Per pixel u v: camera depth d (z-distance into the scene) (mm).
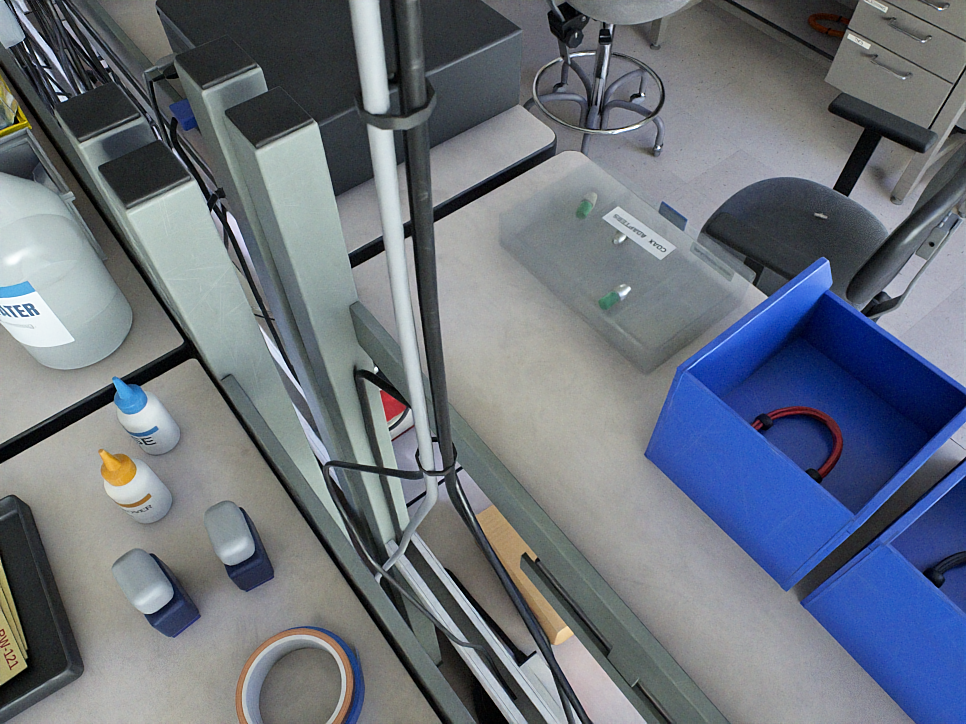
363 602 527
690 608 519
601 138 2926
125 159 471
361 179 752
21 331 591
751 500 498
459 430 574
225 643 511
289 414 701
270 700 490
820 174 2789
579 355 642
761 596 523
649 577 532
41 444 602
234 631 516
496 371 634
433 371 336
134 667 504
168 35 815
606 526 554
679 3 2319
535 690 955
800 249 1804
